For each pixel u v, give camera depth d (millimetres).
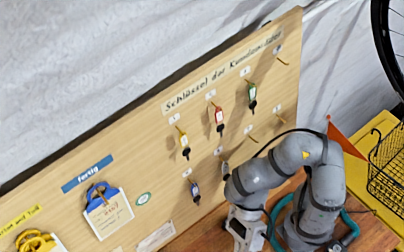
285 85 1461
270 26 1251
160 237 1554
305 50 1828
